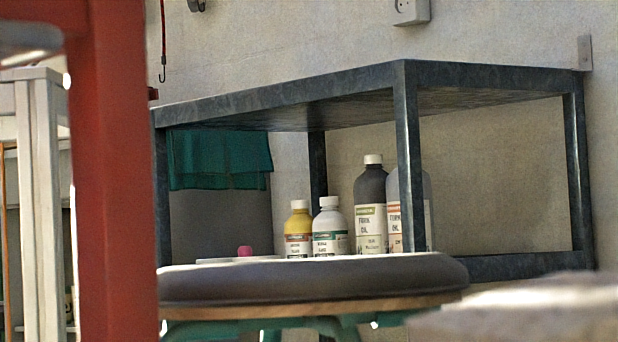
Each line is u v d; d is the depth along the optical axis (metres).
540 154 2.743
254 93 2.626
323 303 1.147
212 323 1.255
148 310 0.901
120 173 0.895
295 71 3.303
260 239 3.338
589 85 2.654
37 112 1.669
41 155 1.666
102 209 0.888
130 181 0.900
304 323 1.275
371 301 1.157
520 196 2.782
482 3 2.857
